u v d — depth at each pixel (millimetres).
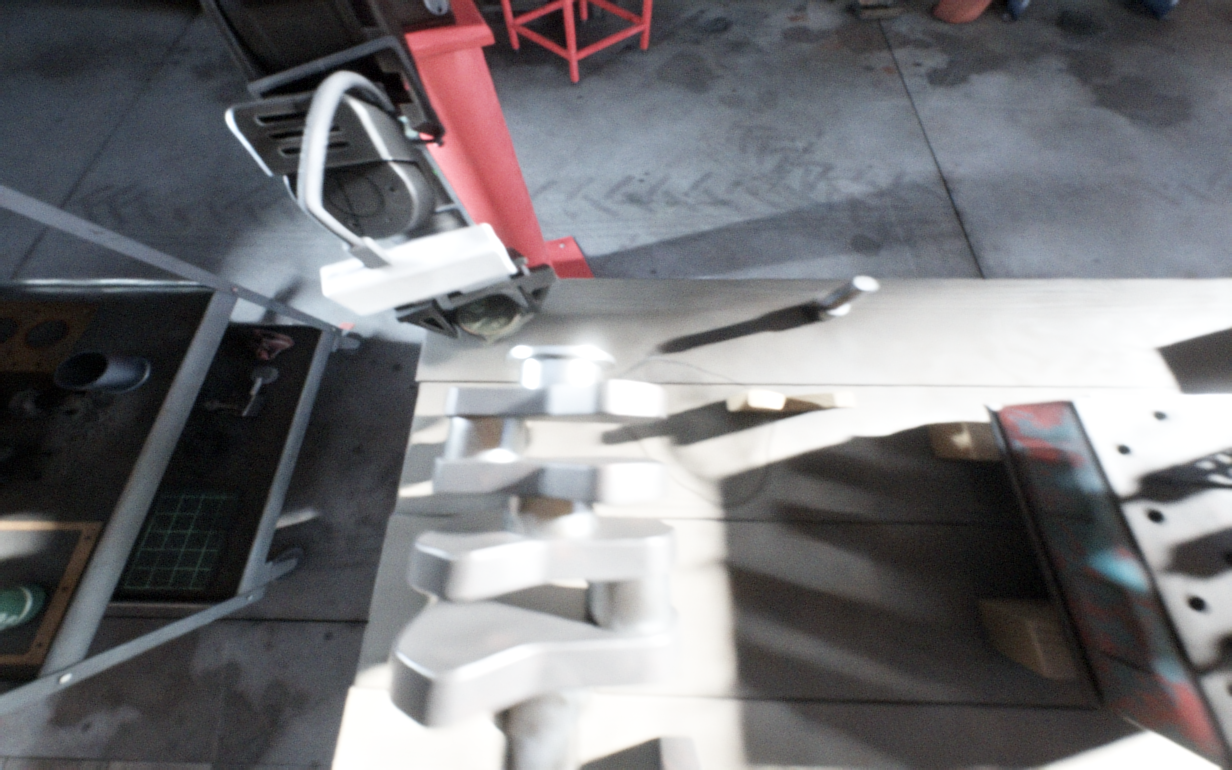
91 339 715
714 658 257
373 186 178
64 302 745
